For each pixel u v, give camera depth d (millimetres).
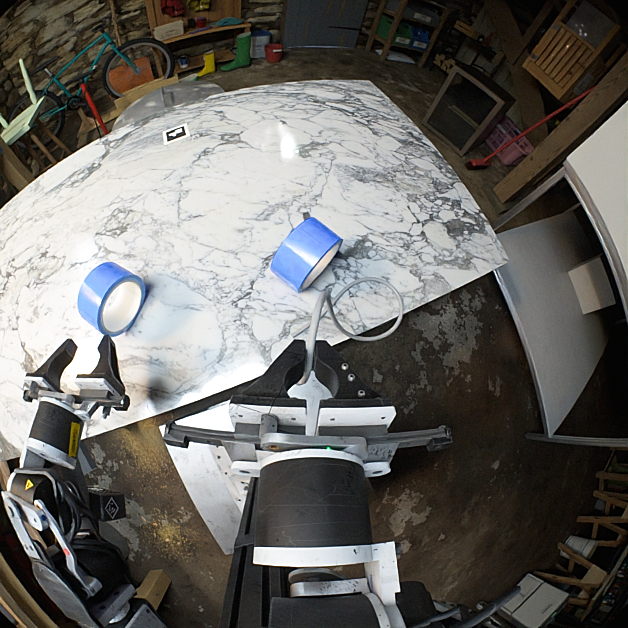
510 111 2112
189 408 980
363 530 83
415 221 450
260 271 383
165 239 375
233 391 1026
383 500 983
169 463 903
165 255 369
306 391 612
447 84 1214
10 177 575
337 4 1357
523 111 1475
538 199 1756
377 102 550
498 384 1202
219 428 561
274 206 415
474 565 896
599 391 1361
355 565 872
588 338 1159
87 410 174
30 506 73
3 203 843
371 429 136
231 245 387
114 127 612
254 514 311
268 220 406
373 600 60
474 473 1061
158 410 313
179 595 681
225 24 1163
